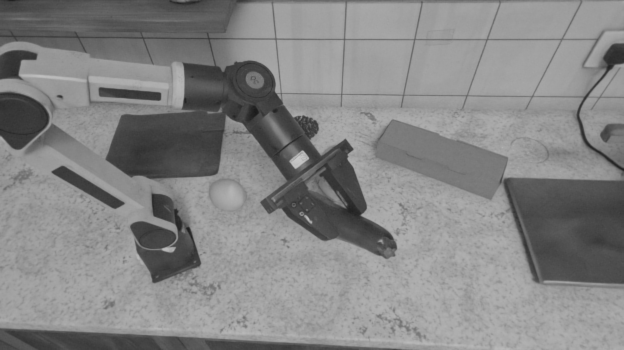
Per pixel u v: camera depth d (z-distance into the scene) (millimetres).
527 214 765
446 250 751
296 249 763
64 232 806
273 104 511
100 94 455
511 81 929
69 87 432
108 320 689
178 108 494
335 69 934
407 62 907
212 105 500
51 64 431
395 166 886
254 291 712
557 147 905
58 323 689
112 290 723
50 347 850
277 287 715
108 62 465
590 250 713
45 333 776
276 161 521
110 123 1008
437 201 822
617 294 688
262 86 508
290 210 523
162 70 486
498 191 833
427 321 669
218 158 914
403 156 859
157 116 1003
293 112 1012
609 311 670
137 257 716
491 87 945
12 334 793
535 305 680
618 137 641
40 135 471
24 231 811
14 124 426
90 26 594
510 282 707
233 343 754
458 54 884
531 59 882
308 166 525
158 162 901
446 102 987
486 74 919
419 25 837
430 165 837
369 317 676
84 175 530
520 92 951
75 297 717
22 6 617
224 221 809
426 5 804
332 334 660
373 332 660
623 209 765
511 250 747
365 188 850
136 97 470
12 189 882
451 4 799
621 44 823
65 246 785
